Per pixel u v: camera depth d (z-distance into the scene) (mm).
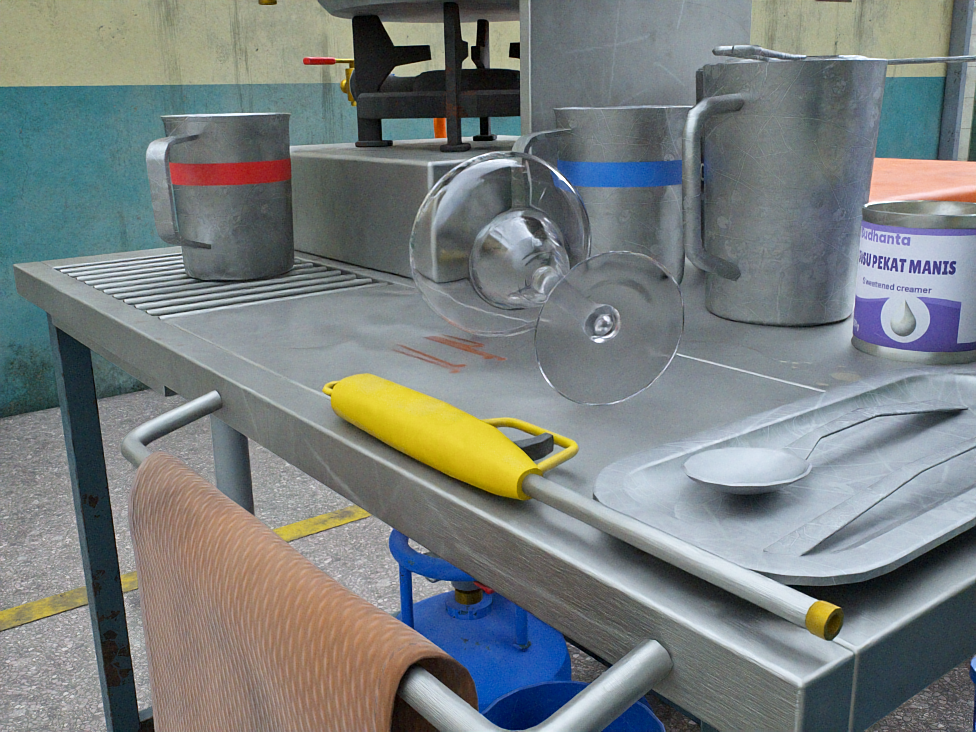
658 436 432
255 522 401
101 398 2887
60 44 2628
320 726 336
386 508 415
